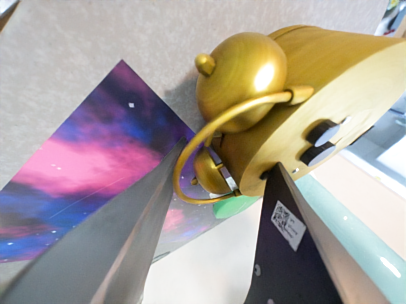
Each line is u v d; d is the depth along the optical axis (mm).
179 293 398
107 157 99
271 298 64
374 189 291
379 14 101
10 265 151
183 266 424
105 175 110
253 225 376
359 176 311
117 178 117
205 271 388
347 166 329
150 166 122
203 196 217
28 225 117
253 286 79
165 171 58
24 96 61
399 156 1753
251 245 359
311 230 53
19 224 112
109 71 66
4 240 119
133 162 112
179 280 413
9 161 77
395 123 2063
